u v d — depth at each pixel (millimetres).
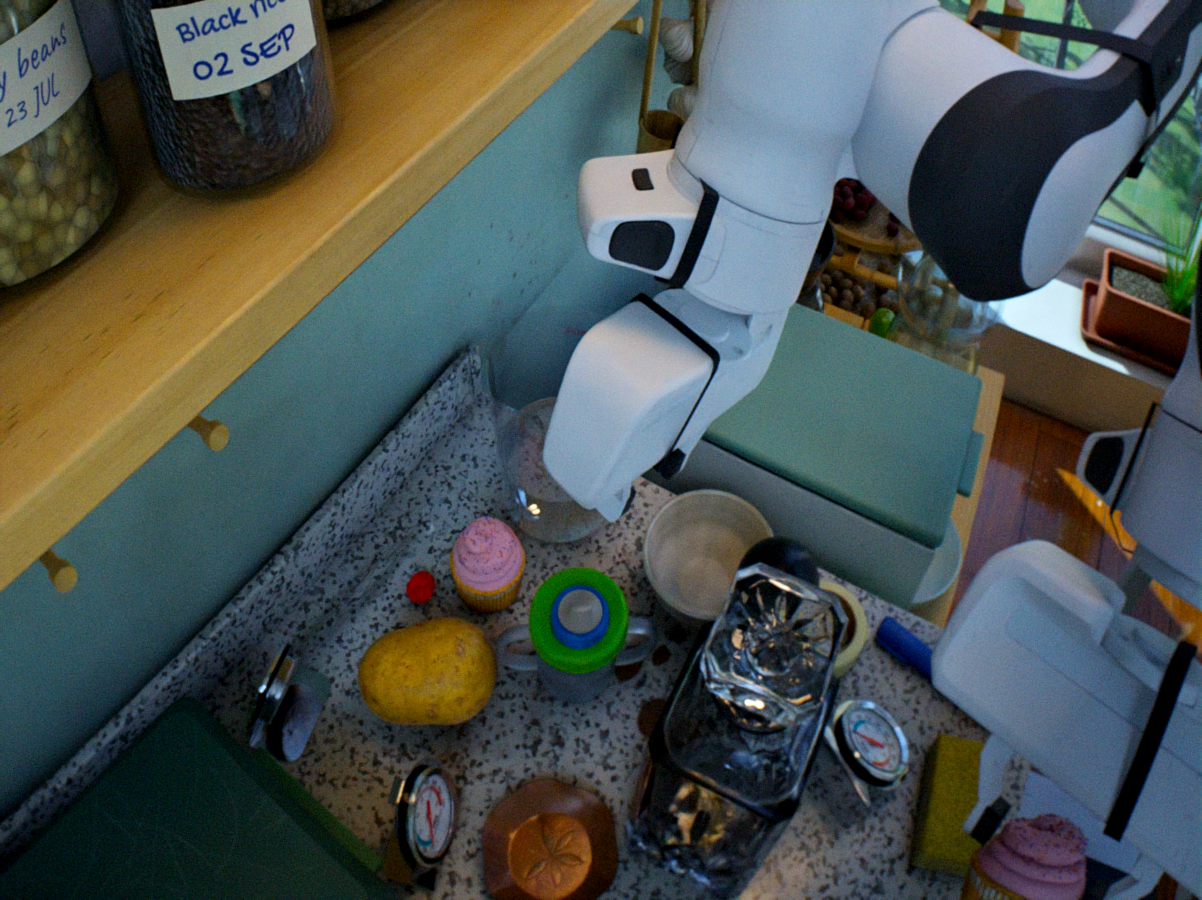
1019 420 1523
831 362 715
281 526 665
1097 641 236
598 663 520
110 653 554
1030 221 281
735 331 439
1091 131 276
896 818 428
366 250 320
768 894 421
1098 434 288
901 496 590
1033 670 259
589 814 496
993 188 289
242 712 609
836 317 1312
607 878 456
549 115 824
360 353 685
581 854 478
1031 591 267
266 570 647
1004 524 1356
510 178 796
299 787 509
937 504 573
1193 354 223
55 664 517
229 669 634
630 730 540
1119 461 262
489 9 421
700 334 429
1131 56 286
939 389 656
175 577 586
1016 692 263
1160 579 212
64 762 543
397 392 741
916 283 1243
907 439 628
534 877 473
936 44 338
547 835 494
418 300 729
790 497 653
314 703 606
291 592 670
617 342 402
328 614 668
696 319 439
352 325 668
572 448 404
